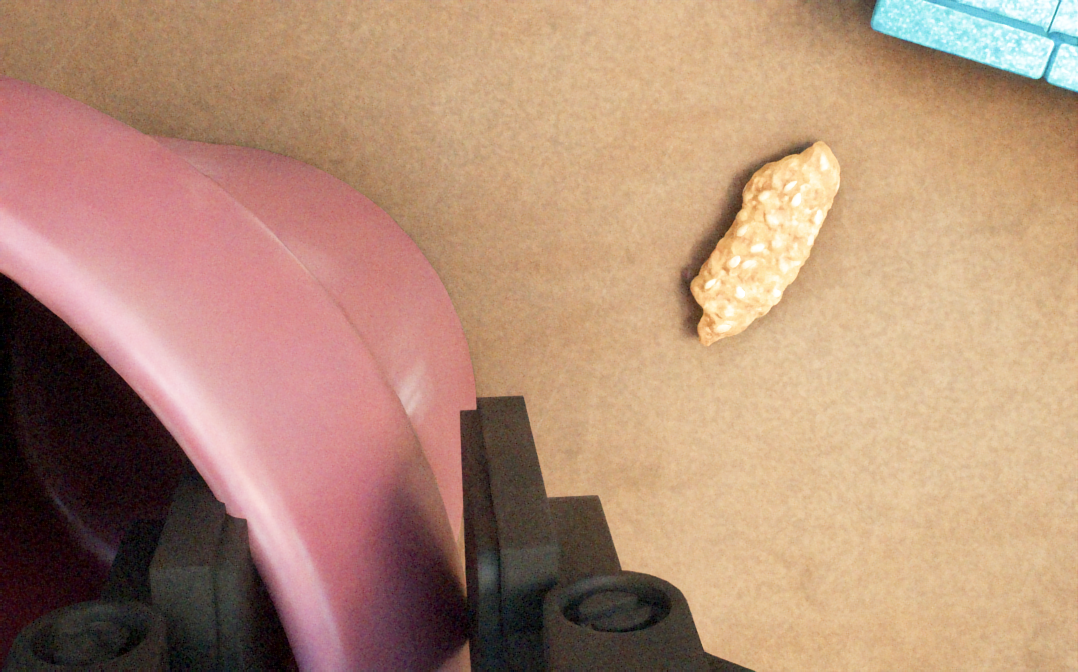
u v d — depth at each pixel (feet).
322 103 0.848
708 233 0.814
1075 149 0.756
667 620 0.392
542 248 0.840
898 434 0.820
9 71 0.891
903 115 0.772
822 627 0.862
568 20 0.801
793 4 0.770
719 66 0.788
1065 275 0.774
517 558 0.417
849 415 0.823
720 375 0.835
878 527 0.837
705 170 0.805
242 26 0.847
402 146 0.844
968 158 0.770
